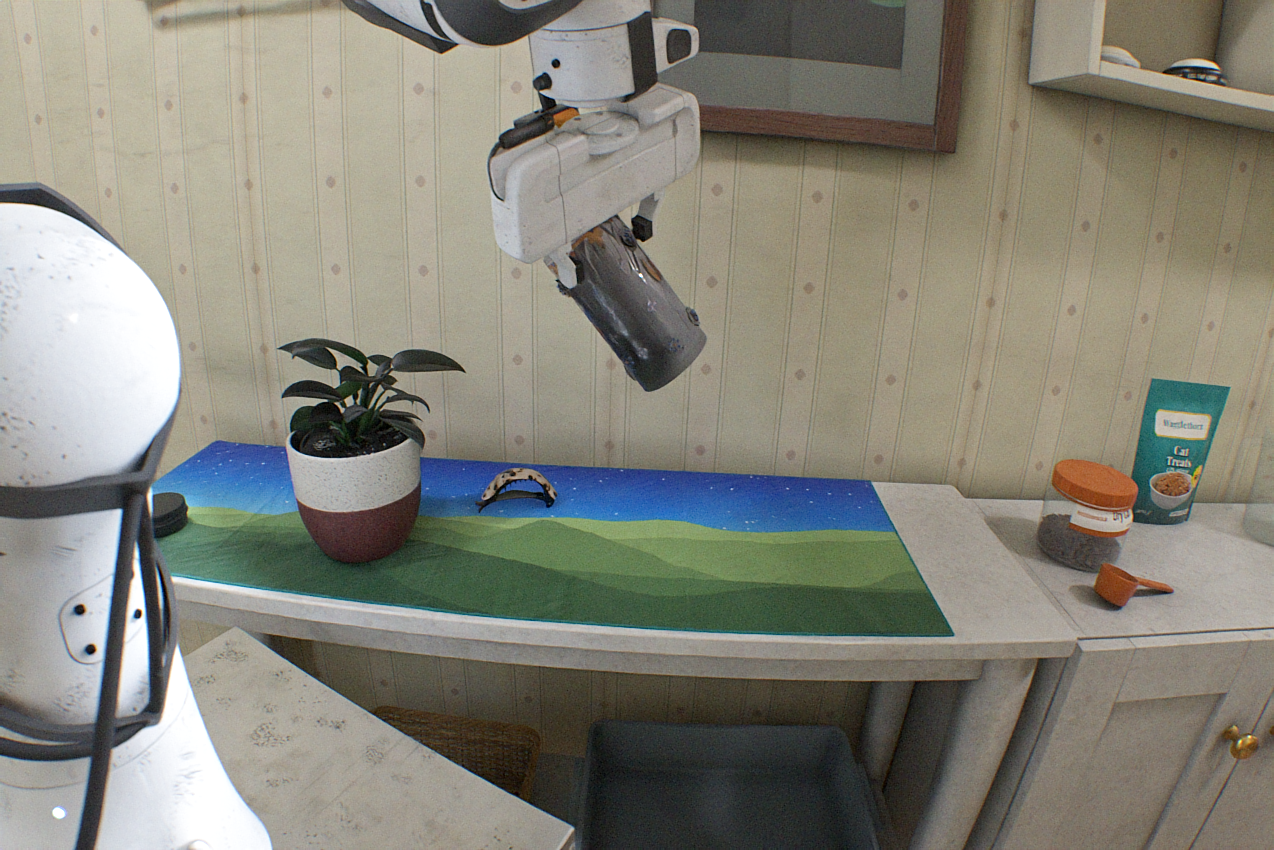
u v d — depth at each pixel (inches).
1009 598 25.78
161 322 8.59
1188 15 27.97
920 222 32.48
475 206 33.27
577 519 31.12
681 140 21.53
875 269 33.33
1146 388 34.45
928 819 28.92
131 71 31.41
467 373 36.02
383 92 31.64
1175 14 28.02
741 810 37.42
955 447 36.09
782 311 34.24
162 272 34.93
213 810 12.68
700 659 25.73
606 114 20.24
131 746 10.83
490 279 34.40
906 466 36.56
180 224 34.03
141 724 10.45
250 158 32.82
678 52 18.79
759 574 27.35
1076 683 24.24
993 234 32.42
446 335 35.42
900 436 36.03
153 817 11.26
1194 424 31.55
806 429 36.15
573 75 16.96
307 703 20.20
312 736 18.94
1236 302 32.54
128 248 34.55
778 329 34.54
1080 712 24.72
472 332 35.31
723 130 30.74
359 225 33.77
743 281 33.87
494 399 36.41
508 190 17.93
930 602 25.56
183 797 11.95
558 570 27.10
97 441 7.58
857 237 32.89
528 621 23.95
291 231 33.98
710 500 33.44
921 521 31.98
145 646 11.16
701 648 23.68
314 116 32.08
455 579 26.08
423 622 23.91
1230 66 27.48
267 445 37.10
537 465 36.48
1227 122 29.07
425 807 17.05
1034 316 33.60
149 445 8.65
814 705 41.99
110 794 10.53
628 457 37.11
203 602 24.34
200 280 35.00
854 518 32.09
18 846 9.88
